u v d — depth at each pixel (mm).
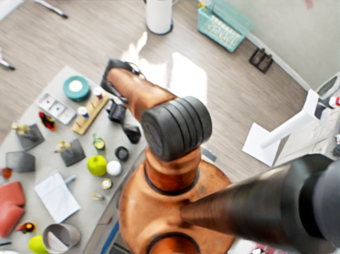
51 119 626
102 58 1426
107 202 790
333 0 1226
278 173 83
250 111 2017
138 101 314
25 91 1205
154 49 1596
